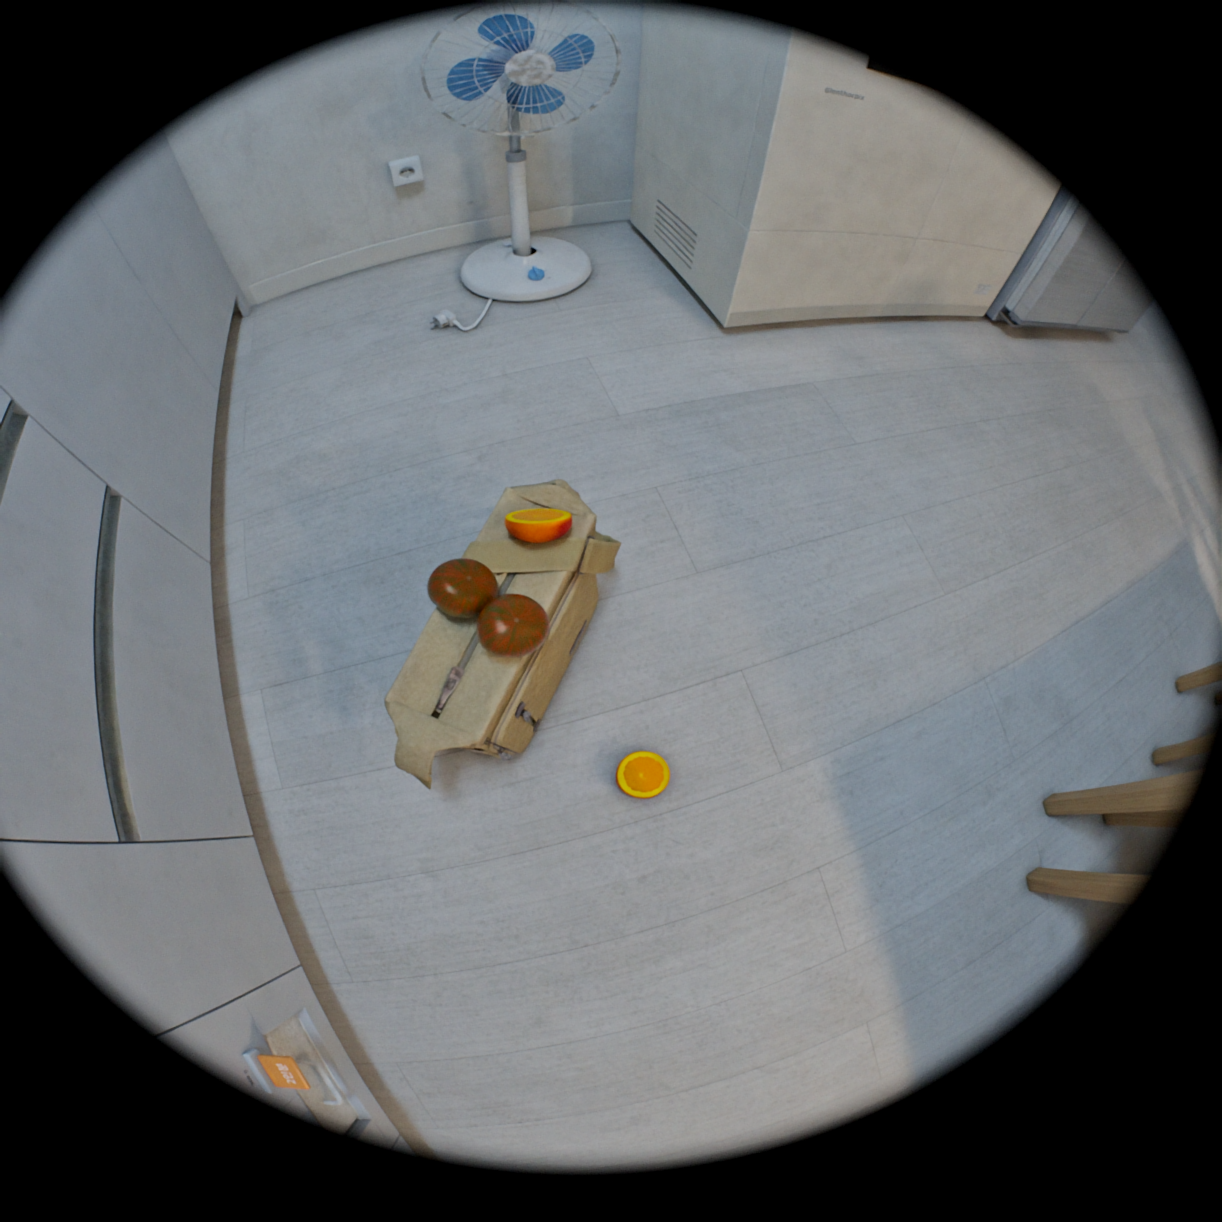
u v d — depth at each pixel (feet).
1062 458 3.543
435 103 2.258
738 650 2.945
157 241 2.333
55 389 1.494
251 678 2.875
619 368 3.726
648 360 3.761
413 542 3.201
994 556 3.166
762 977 2.226
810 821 2.573
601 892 2.456
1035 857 2.356
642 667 2.914
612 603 3.052
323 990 2.162
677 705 2.834
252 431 3.577
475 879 2.480
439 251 4.409
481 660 2.114
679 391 3.642
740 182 2.645
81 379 1.688
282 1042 1.477
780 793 2.640
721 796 2.645
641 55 2.560
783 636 2.972
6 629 1.117
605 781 2.685
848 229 2.918
